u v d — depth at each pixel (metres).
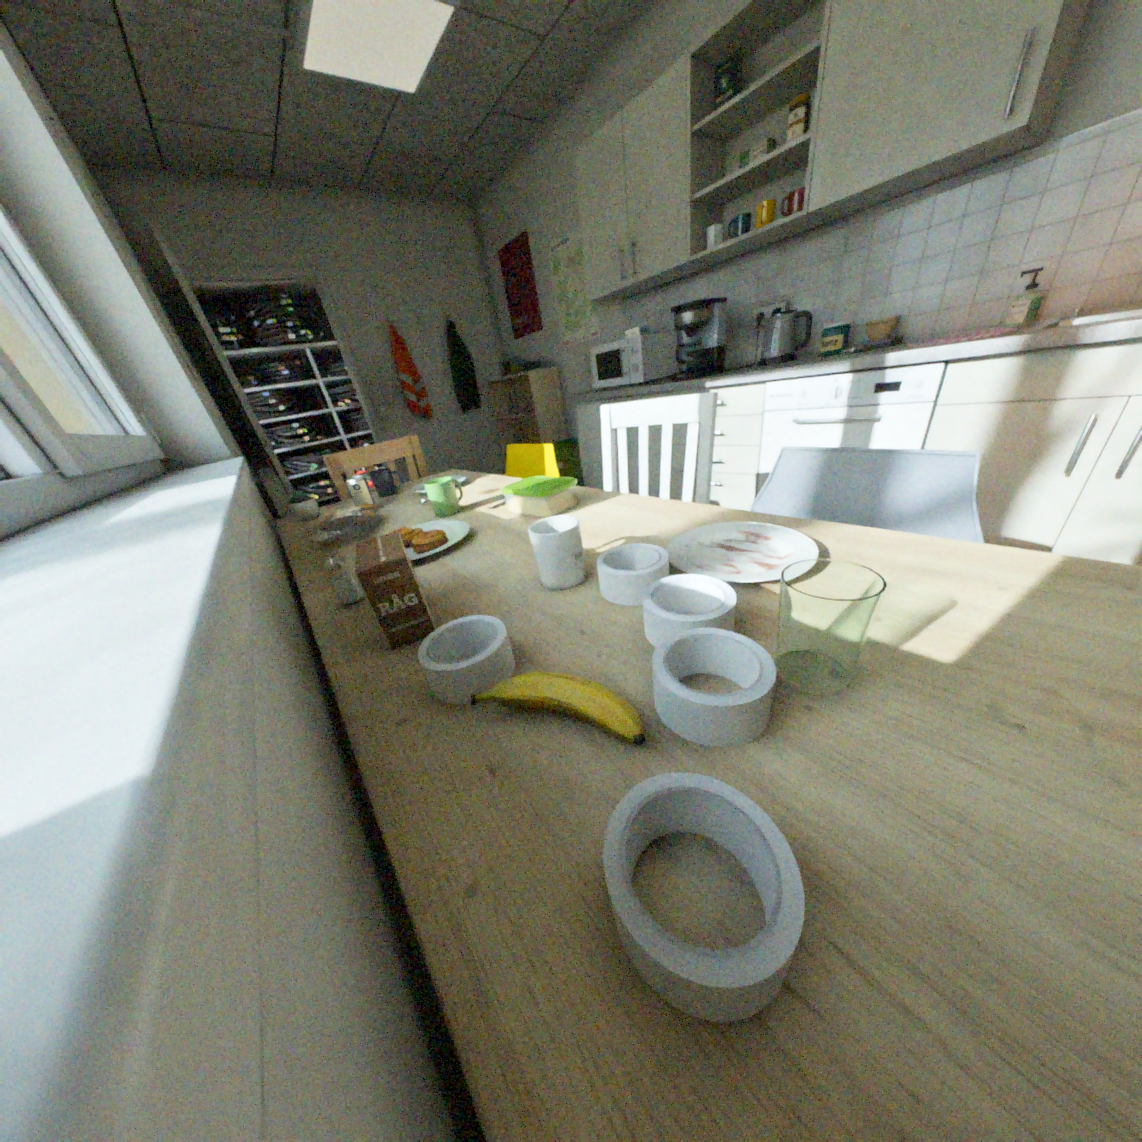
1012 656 0.340
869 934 0.201
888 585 0.460
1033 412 1.175
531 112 2.511
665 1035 0.183
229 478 0.550
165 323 1.479
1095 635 0.345
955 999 0.178
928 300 1.611
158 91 1.873
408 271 3.326
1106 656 0.324
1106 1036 0.162
